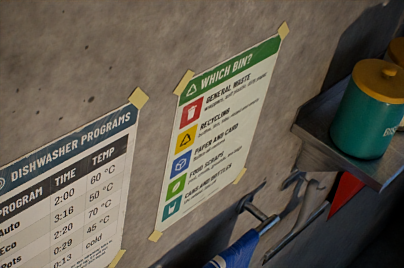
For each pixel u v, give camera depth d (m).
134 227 0.877
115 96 0.655
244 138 0.988
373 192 2.214
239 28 0.770
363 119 1.019
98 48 0.588
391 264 2.953
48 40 0.530
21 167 0.603
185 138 0.833
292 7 0.847
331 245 2.190
